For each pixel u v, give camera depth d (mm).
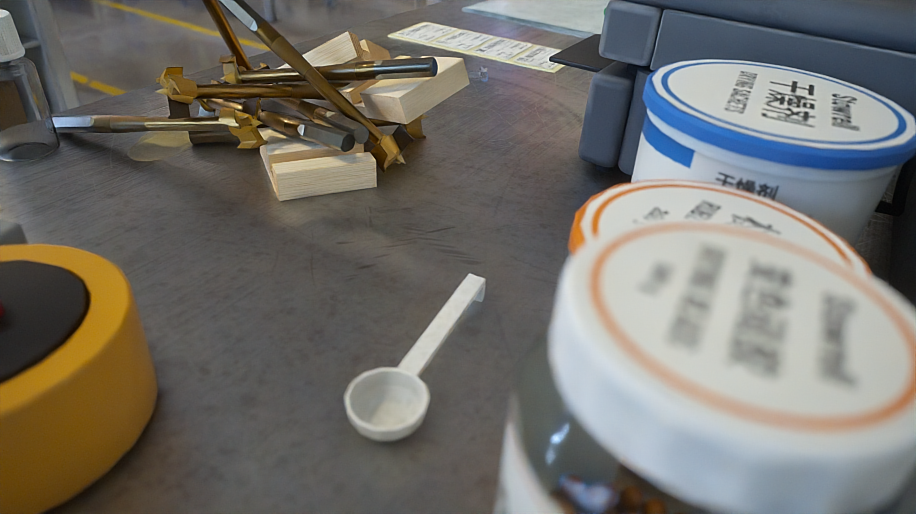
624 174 461
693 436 99
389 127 508
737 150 262
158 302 311
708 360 108
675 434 100
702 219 149
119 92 2652
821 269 134
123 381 224
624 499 212
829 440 95
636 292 123
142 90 543
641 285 125
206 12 3801
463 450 247
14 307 221
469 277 320
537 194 428
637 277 127
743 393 102
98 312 224
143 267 334
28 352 203
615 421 110
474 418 261
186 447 241
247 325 300
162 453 238
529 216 402
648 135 310
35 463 200
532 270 352
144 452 238
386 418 256
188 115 417
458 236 377
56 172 414
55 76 1777
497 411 265
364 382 259
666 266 131
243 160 444
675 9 382
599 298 121
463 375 281
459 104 560
